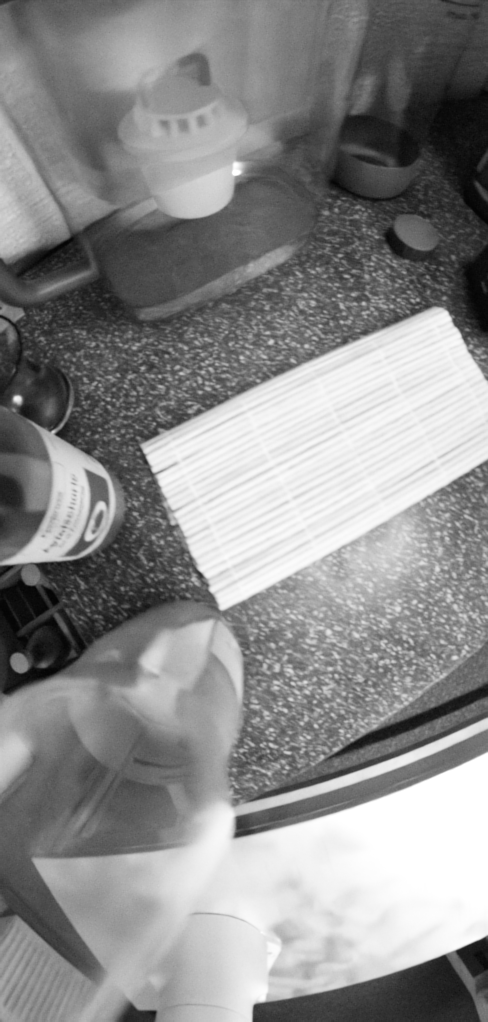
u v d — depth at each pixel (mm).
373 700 265
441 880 389
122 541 278
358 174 257
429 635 266
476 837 391
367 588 269
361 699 265
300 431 269
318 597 270
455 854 391
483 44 214
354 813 402
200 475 270
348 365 266
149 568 276
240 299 283
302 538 264
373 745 1124
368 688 266
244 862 404
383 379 267
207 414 272
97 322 287
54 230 287
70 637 677
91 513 213
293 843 403
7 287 203
